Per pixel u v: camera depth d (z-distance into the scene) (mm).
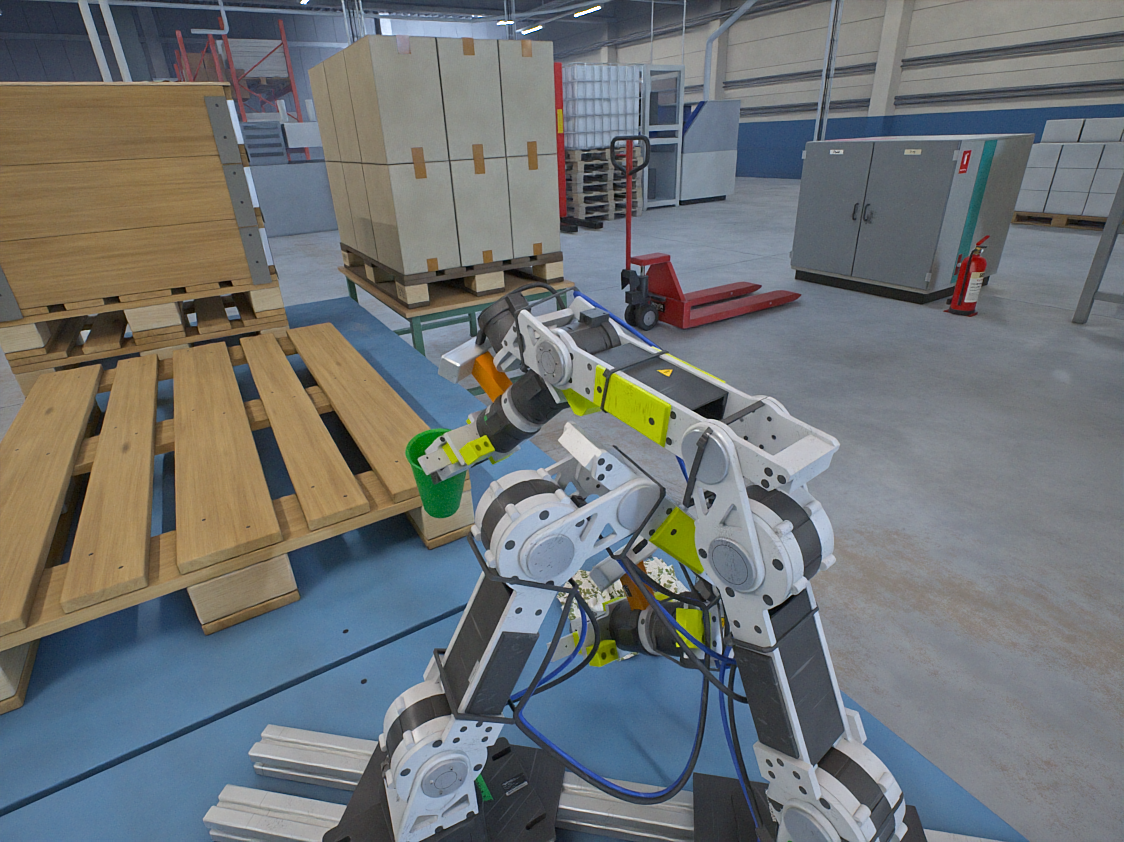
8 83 1574
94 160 1718
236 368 2052
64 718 802
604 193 8823
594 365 507
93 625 959
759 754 477
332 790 698
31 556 896
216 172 1881
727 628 587
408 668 854
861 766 463
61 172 1689
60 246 1744
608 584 641
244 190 1936
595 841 636
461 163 2445
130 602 848
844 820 434
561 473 529
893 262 4341
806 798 449
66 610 809
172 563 902
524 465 1366
